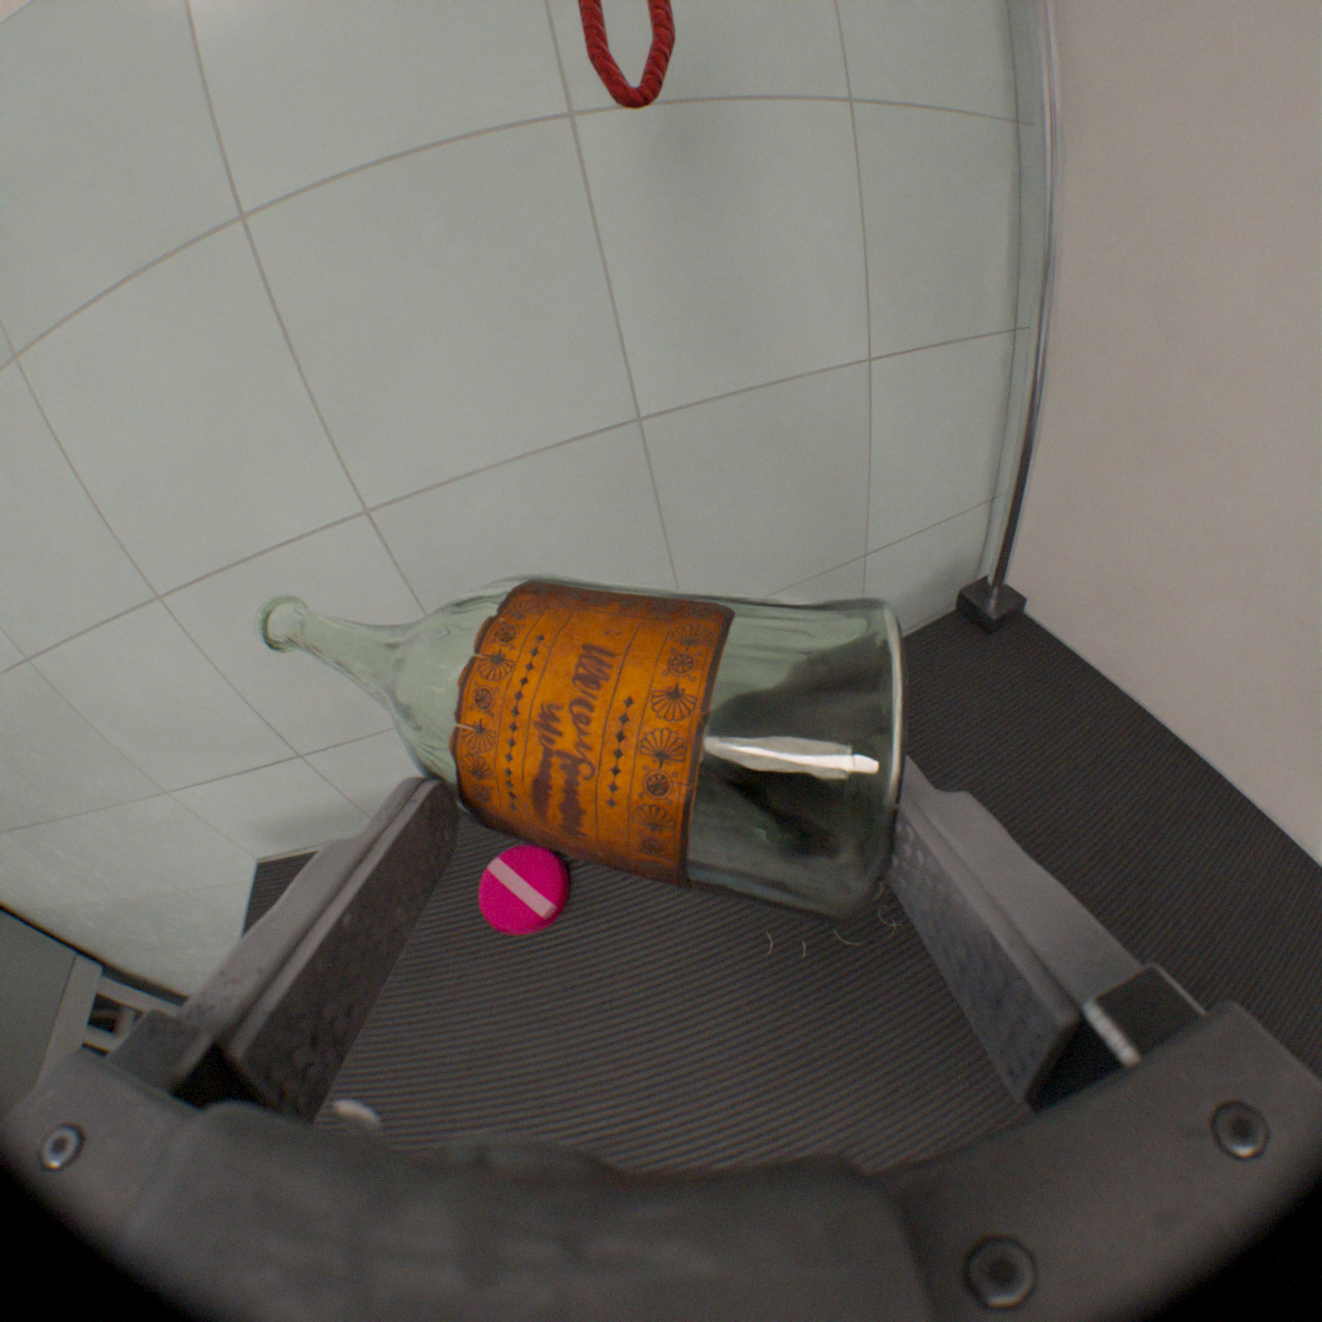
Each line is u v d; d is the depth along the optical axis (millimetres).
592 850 95
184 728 308
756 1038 228
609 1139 181
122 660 262
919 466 438
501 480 316
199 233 178
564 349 289
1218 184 202
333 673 338
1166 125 216
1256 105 145
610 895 332
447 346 264
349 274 224
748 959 275
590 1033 243
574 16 190
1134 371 343
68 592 223
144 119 133
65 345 165
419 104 192
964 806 69
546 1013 256
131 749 295
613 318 289
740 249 291
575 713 94
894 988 235
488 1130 185
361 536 299
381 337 247
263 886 342
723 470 369
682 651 98
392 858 71
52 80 92
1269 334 212
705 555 403
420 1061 223
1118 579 425
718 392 337
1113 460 397
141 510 229
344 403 257
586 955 292
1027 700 394
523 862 344
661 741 88
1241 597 287
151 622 261
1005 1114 147
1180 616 355
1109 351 362
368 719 370
